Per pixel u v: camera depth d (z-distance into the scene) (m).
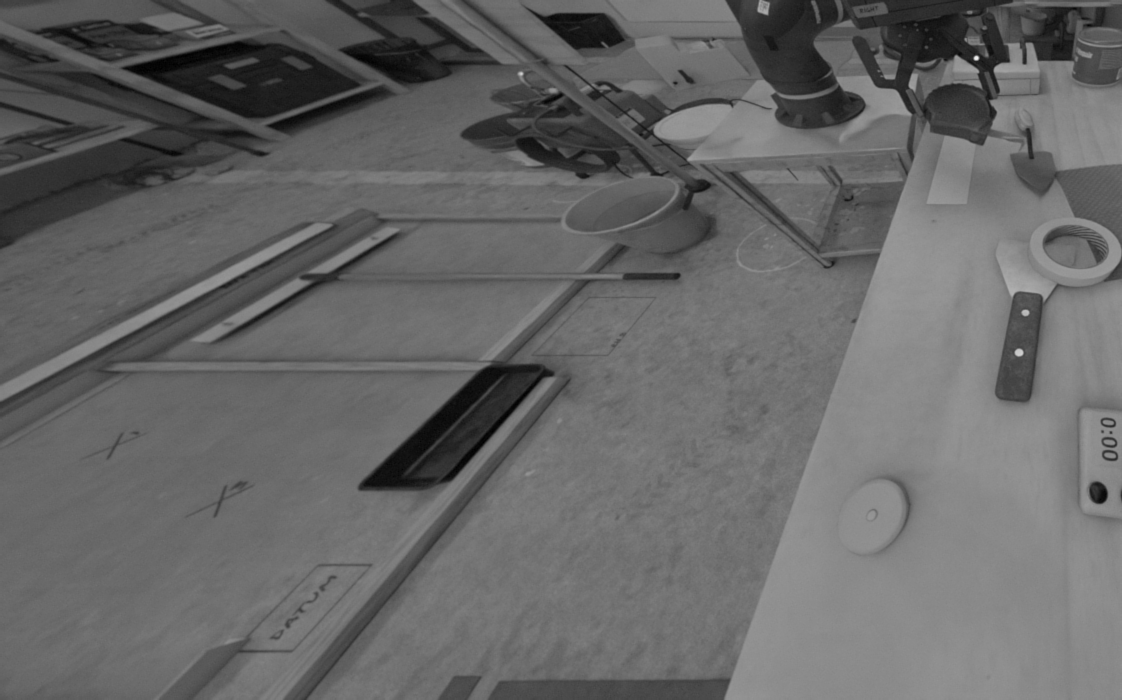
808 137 0.834
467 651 0.671
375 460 0.883
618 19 2.847
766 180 1.661
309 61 1.956
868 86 1.024
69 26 1.557
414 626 0.692
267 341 1.096
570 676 0.650
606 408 0.968
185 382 1.013
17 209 1.509
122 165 1.699
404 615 0.702
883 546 0.269
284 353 1.070
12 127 1.513
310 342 1.094
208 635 0.683
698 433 0.927
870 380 0.365
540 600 0.717
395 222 1.457
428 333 1.116
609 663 0.661
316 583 0.733
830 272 1.291
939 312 0.420
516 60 1.079
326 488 0.843
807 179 1.667
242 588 0.727
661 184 1.335
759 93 0.991
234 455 0.890
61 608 0.707
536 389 0.969
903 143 0.818
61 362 0.964
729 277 1.274
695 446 0.906
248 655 0.666
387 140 1.888
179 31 1.682
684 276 1.276
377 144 1.861
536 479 0.857
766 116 0.902
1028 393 0.341
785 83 0.778
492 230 1.427
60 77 1.570
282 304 1.187
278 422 0.942
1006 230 0.514
